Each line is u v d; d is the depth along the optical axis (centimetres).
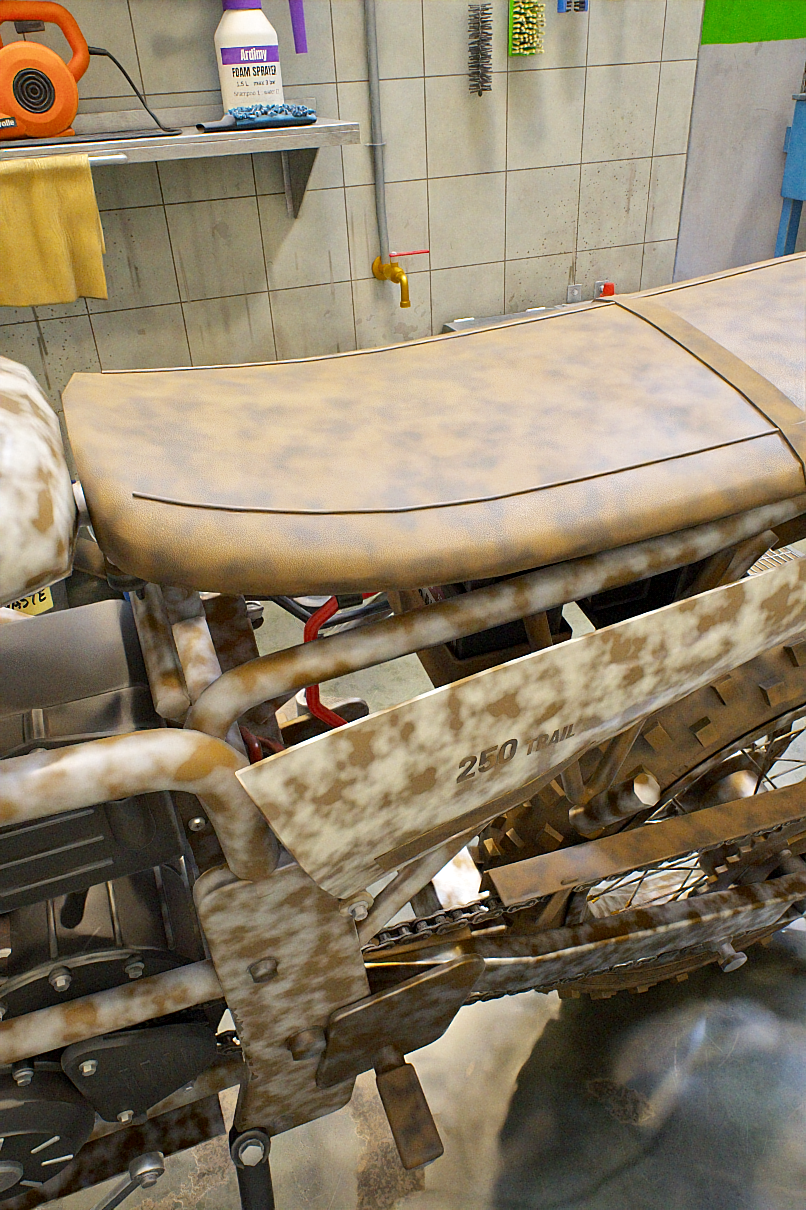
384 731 41.6
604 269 228.5
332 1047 66.3
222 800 43.9
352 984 62.3
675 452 46.1
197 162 184.3
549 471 44.9
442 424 47.5
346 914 53.4
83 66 161.1
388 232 204.9
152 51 172.2
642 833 76.4
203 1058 65.6
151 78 174.3
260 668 44.7
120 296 191.7
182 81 176.3
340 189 196.6
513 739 46.0
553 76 200.6
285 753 39.1
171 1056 63.6
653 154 217.9
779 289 57.8
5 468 36.6
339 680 174.6
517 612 47.7
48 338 190.8
